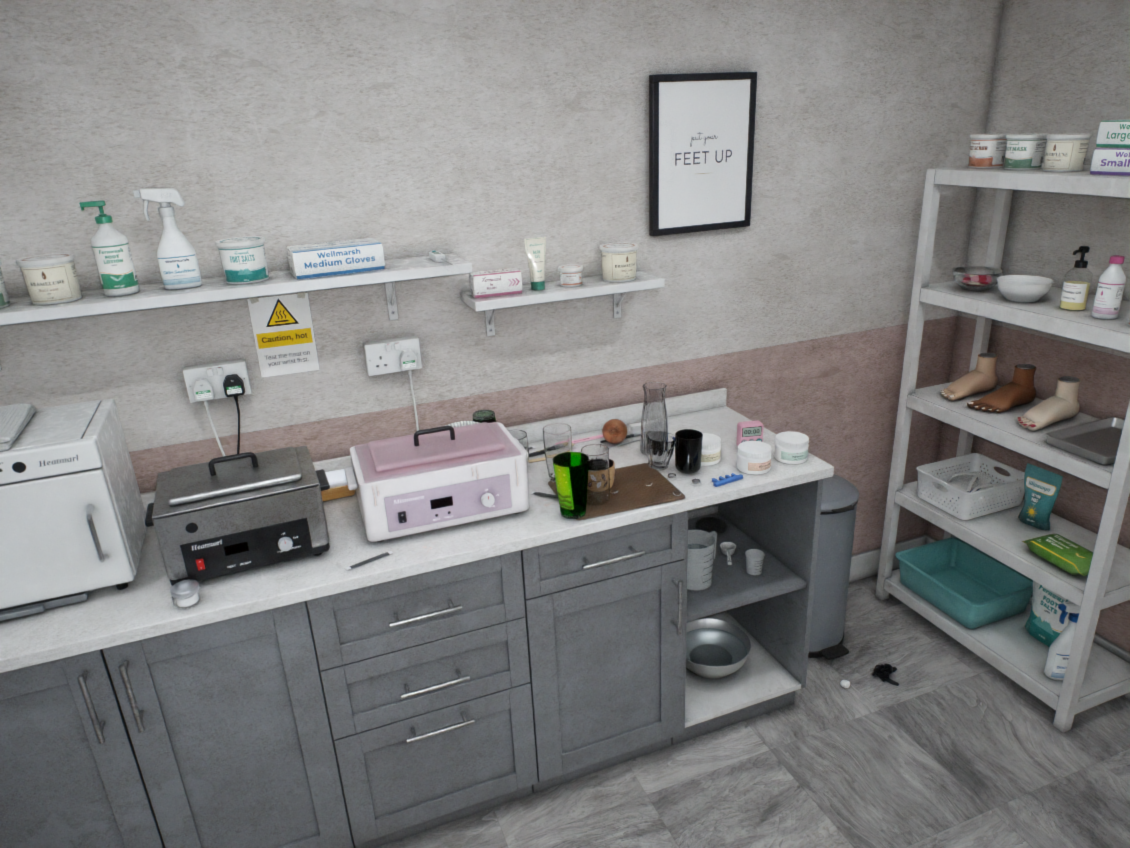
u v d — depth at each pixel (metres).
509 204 2.150
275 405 2.097
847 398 2.836
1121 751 2.283
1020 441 2.323
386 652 1.826
